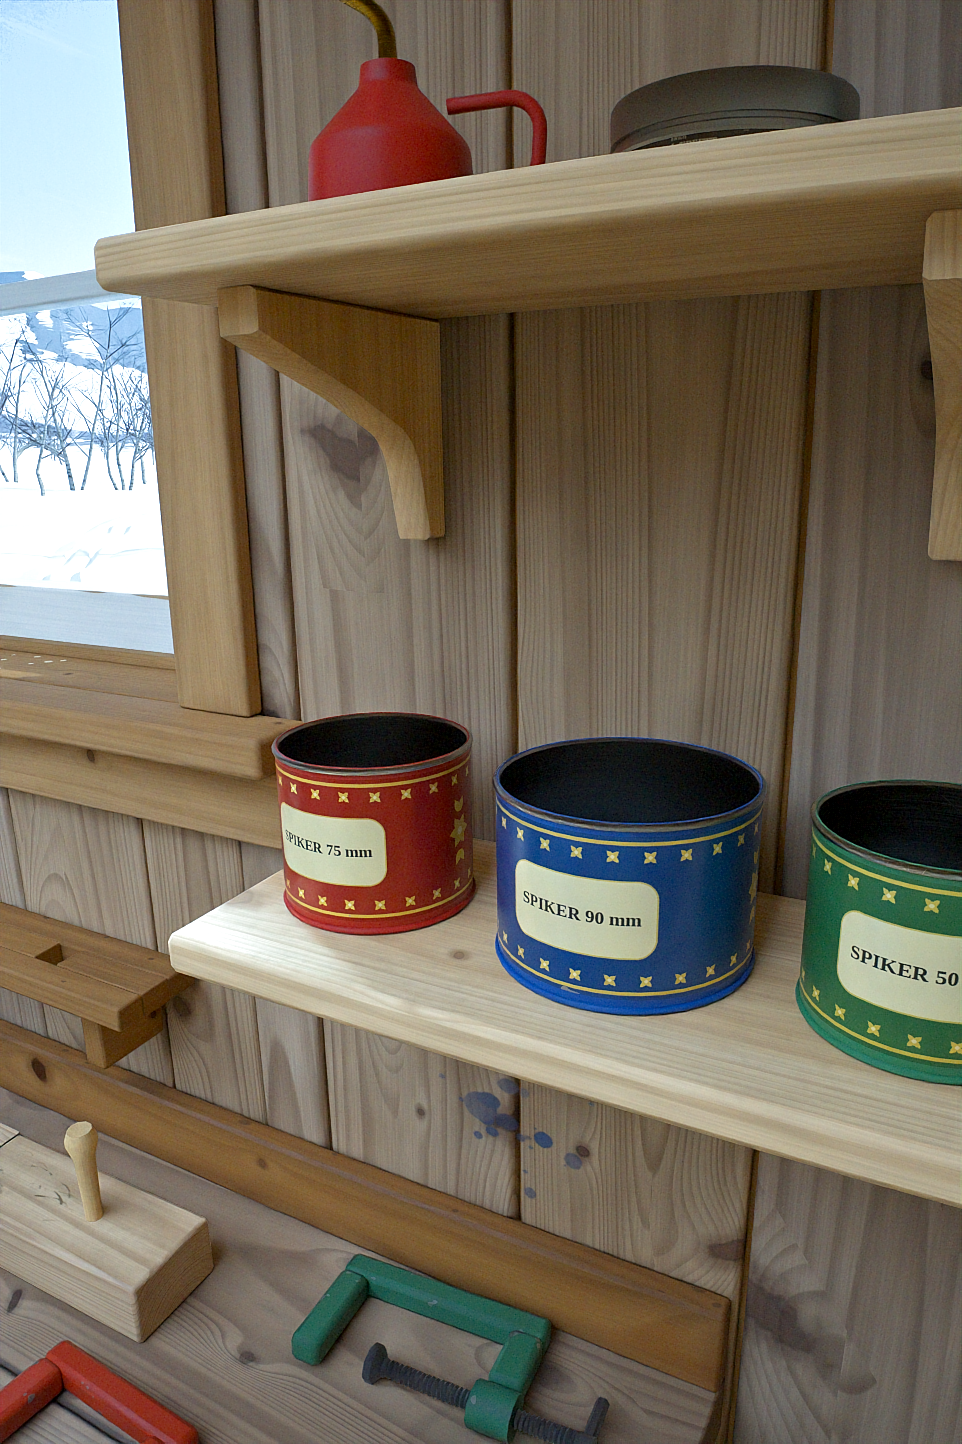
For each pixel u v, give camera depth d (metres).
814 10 0.387
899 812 0.409
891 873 0.331
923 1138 0.313
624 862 0.369
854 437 0.423
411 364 0.478
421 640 0.553
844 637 0.446
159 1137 0.755
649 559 0.478
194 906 0.701
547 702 0.524
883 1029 0.344
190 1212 0.651
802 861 0.482
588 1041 0.370
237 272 0.351
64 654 0.799
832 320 0.416
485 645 0.534
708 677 0.479
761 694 0.469
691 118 0.301
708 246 0.317
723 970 0.393
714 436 0.449
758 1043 0.366
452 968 0.424
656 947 0.378
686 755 0.461
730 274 0.371
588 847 0.371
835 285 0.398
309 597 0.582
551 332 0.473
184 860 0.694
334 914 0.454
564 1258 0.592
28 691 0.687
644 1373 0.578
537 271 0.361
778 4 0.393
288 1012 0.679
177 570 0.605
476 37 0.455
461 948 0.440
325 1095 0.689
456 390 0.505
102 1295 0.604
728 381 0.440
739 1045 0.365
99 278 0.377
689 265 0.352
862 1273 0.522
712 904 0.380
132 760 0.669
